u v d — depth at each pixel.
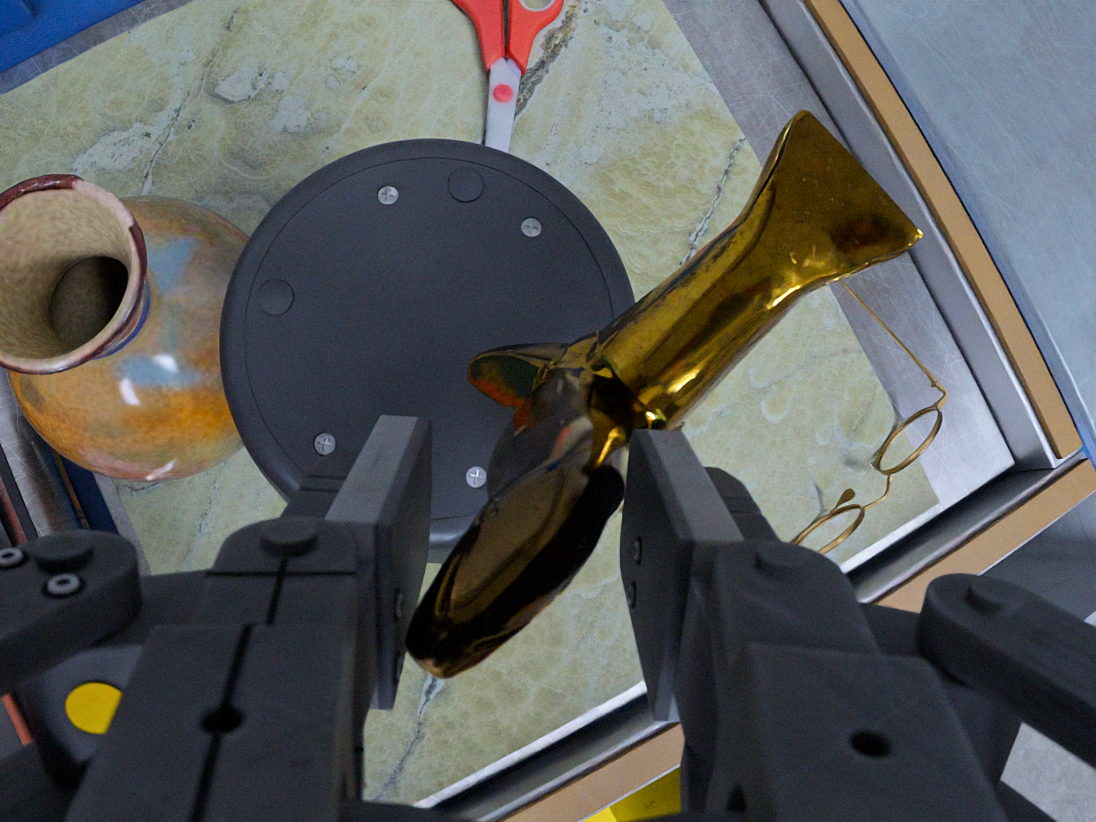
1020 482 0.436
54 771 0.063
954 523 0.434
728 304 0.150
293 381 0.208
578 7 0.456
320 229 0.213
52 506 0.382
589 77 0.451
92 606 0.060
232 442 0.324
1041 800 1.273
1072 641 0.060
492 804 0.381
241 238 0.323
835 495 0.435
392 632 0.081
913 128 0.431
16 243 0.244
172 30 0.430
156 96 0.424
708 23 0.464
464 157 0.220
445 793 0.397
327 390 0.208
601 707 0.410
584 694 0.409
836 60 0.438
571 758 0.392
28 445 0.384
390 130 0.435
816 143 0.144
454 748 0.399
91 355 0.231
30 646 0.054
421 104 0.438
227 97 0.428
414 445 0.099
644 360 0.153
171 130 0.423
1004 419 0.446
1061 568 1.097
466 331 0.214
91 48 0.424
